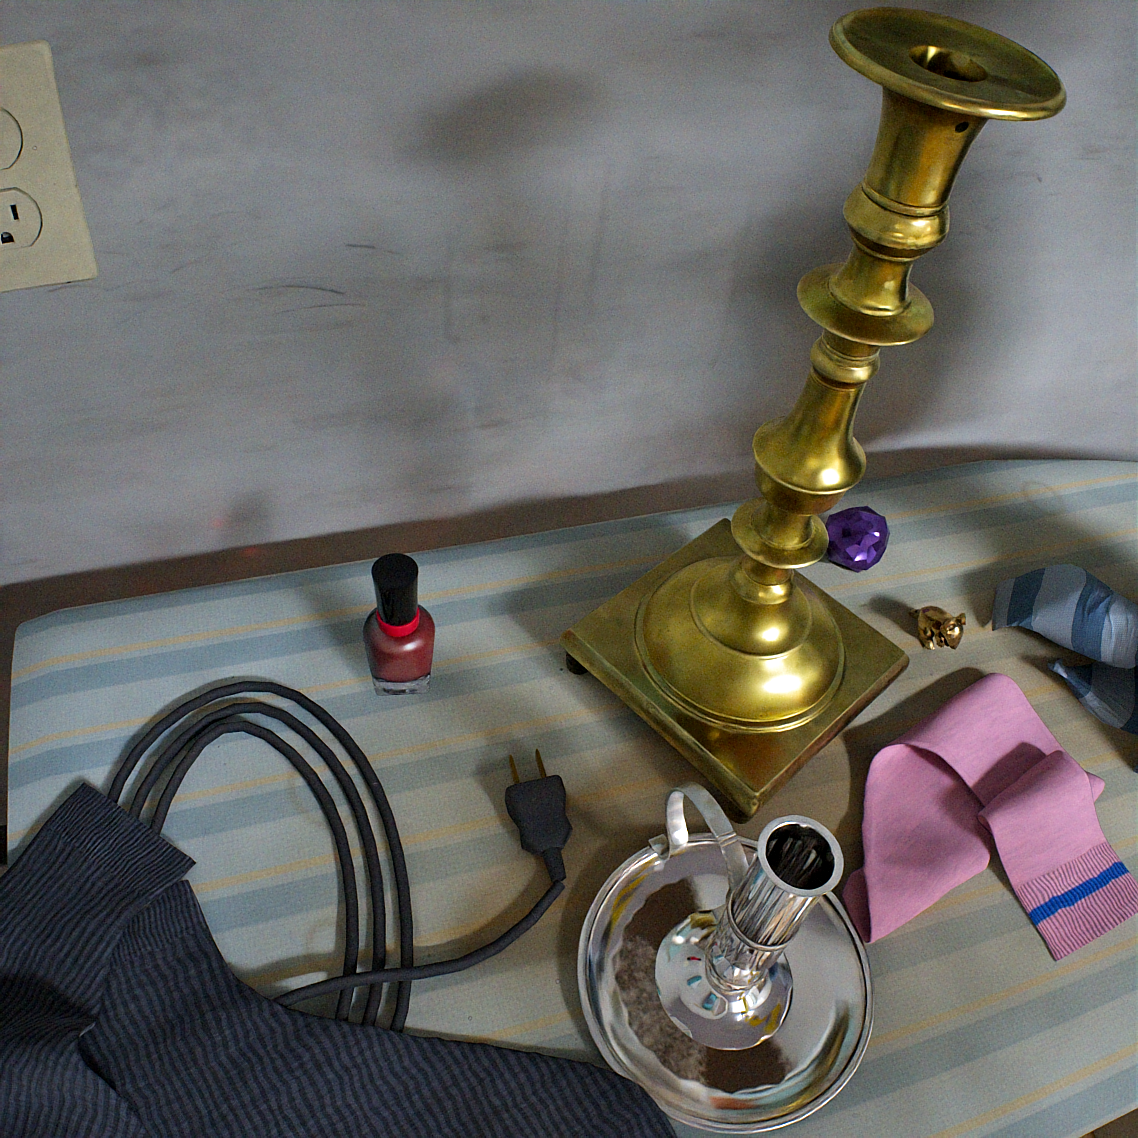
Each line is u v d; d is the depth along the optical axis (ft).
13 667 1.592
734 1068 1.279
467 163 1.518
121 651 1.609
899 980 1.380
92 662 1.590
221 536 1.956
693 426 2.112
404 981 1.301
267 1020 1.214
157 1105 1.158
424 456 1.951
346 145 1.441
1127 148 1.860
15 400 1.590
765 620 1.478
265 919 1.352
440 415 1.883
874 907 1.384
